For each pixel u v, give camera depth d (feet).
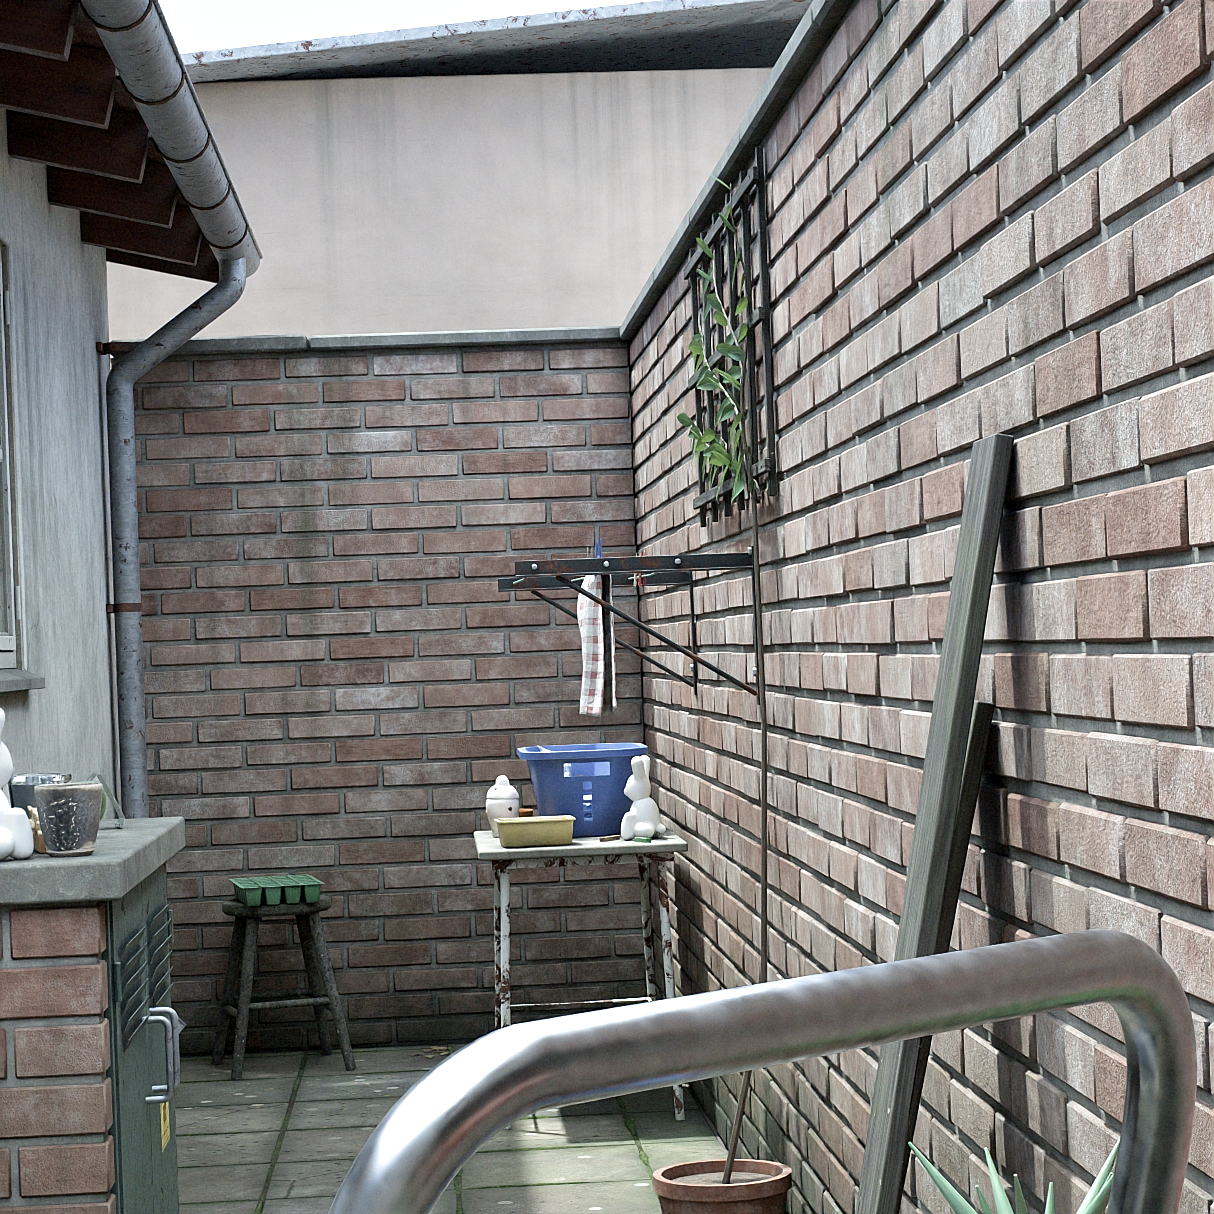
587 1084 2.113
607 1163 18.968
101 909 11.103
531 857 20.386
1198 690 7.012
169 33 16.140
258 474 24.961
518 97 27.966
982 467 9.108
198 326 23.987
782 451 14.826
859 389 12.291
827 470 13.174
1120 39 7.507
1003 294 9.211
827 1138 14.132
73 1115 11.002
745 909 17.558
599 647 16.863
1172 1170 2.721
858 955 12.837
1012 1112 9.470
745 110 28.119
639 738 25.161
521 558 25.113
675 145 28.065
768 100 14.257
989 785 9.663
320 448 25.016
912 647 11.201
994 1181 6.847
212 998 24.889
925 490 10.673
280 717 24.968
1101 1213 6.505
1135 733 7.707
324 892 24.970
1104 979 2.560
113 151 19.087
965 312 9.780
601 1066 2.119
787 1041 2.265
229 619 24.926
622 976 25.122
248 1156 19.764
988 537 8.968
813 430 13.630
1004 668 9.353
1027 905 9.116
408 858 25.010
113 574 23.933
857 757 12.632
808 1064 14.689
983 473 9.074
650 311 23.034
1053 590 8.574
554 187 27.976
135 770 23.856
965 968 2.436
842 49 12.247
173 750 24.873
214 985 24.892
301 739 24.978
